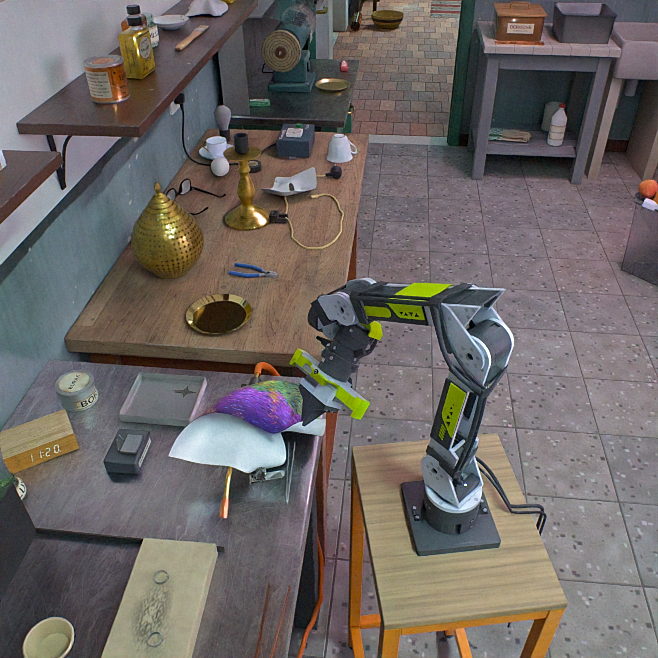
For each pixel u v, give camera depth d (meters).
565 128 4.139
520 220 3.567
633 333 2.776
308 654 1.716
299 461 1.139
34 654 0.833
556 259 3.248
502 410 2.422
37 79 1.255
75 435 1.192
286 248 1.707
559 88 4.083
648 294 3.003
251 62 2.844
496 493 1.163
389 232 3.475
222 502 1.038
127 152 1.699
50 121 1.193
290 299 1.525
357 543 1.413
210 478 1.111
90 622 0.910
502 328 0.865
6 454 1.102
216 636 0.894
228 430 1.100
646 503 2.085
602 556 1.935
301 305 1.506
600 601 1.822
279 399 1.158
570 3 3.616
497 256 3.276
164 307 1.505
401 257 3.275
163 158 1.963
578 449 2.268
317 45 5.425
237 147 1.686
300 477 1.111
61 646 0.847
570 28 3.433
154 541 0.980
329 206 1.890
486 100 3.663
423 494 1.145
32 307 1.291
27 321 1.276
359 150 2.210
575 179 3.891
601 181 3.946
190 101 2.179
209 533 1.025
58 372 1.330
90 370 1.334
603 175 4.013
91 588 0.951
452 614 0.985
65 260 1.412
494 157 4.237
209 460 1.074
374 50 6.254
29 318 1.283
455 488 1.045
